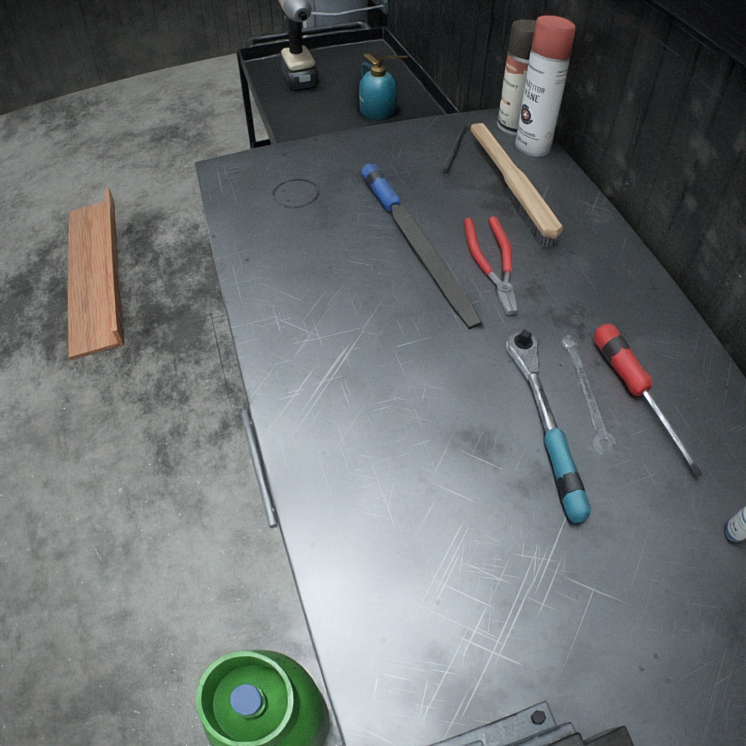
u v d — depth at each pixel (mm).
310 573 605
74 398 1837
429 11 1421
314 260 859
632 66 804
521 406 717
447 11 1327
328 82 1470
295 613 1465
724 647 540
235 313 804
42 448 1732
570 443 687
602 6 815
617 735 442
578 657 548
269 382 740
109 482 1670
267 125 1292
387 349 767
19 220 2366
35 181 2527
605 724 507
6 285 2140
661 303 812
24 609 1445
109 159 2589
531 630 566
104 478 1677
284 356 762
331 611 582
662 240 870
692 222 792
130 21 2815
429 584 597
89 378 1881
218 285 2103
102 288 2084
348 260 858
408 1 1525
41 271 2175
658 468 665
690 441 684
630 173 897
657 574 592
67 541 1563
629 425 699
